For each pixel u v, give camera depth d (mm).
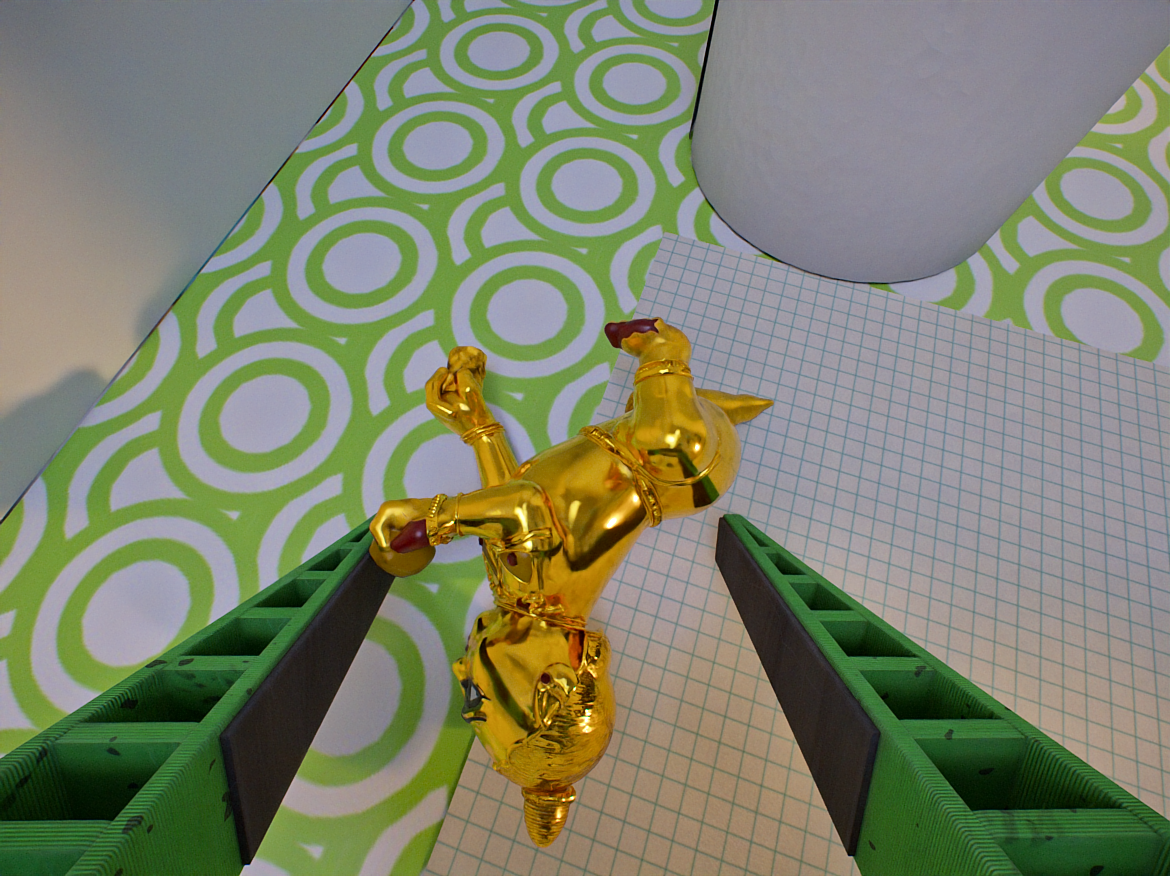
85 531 138
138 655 126
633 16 225
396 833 114
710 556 137
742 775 119
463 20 222
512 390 155
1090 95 120
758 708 124
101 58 128
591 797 116
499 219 180
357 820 114
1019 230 182
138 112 139
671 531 140
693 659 128
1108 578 137
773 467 147
